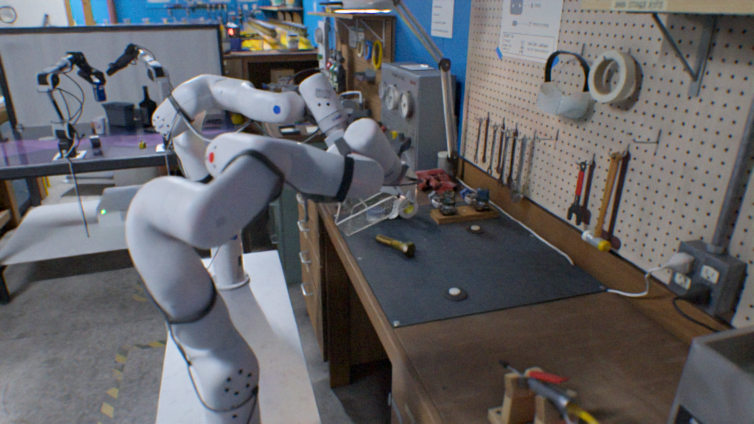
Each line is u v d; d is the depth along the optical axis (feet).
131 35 10.938
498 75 5.286
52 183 15.137
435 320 3.585
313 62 13.974
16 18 15.930
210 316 2.473
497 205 5.602
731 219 2.927
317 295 6.862
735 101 2.829
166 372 3.984
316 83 3.866
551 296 3.871
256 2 24.008
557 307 3.747
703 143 3.150
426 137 6.394
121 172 13.958
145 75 11.313
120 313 8.752
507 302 3.794
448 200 5.133
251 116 3.981
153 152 8.963
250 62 13.517
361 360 7.050
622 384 2.979
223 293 5.084
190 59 11.512
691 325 3.278
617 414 2.758
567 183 4.369
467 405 2.828
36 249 9.355
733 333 2.297
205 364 2.645
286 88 10.698
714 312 2.932
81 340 8.036
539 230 4.863
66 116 11.065
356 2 4.470
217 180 2.174
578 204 4.112
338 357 6.877
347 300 6.571
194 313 2.411
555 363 3.159
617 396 2.887
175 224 2.160
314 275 6.948
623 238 3.789
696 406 2.256
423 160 6.503
